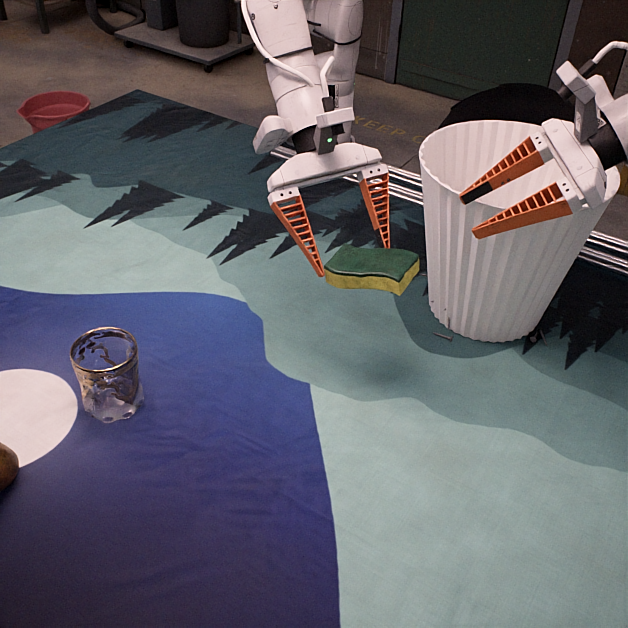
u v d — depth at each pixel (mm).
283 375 1025
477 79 3968
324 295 1176
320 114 850
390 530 831
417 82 4192
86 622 732
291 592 766
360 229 1339
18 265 1208
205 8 4204
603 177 786
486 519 848
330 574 784
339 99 1403
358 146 937
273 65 918
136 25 4643
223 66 4409
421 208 1408
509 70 3845
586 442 949
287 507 850
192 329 1096
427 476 894
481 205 914
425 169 974
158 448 912
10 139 3526
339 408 979
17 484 861
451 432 953
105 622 733
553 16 3578
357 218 1369
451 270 1033
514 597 772
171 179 1460
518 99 2316
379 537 823
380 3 4066
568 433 960
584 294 1207
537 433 958
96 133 1611
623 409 999
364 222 1359
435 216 1005
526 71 3796
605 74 3577
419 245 1304
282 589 768
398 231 1339
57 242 1266
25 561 782
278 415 965
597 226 3099
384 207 959
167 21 4581
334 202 1413
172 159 1528
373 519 842
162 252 1255
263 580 776
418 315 1145
